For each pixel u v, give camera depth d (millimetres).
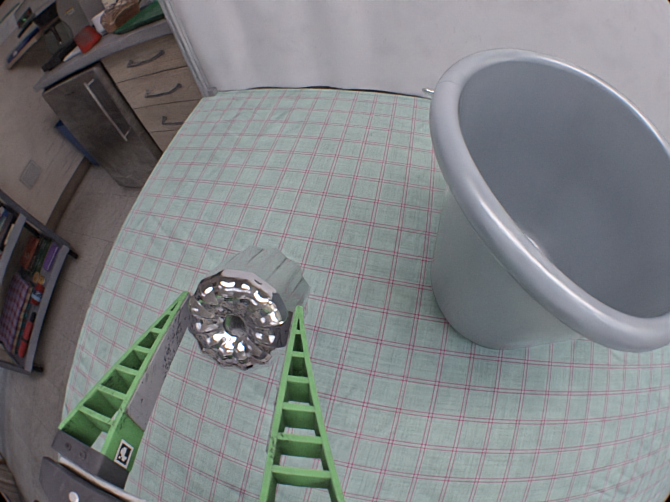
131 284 452
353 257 434
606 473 231
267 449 107
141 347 141
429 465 300
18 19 400
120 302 439
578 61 364
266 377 371
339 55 532
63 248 1221
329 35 494
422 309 391
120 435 100
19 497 554
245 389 366
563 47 353
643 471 198
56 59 699
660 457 192
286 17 468
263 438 335
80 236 1453
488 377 340
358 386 357
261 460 321
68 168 1547
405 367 361
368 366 367
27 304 1084
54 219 1500
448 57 473
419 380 351
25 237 1261
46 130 1265
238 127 588
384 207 465
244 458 323
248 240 464
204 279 174
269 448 107
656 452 204
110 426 100
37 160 1257
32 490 677
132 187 1555
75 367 389
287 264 228
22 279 1093
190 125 619
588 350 328
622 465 226
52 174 1415
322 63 565
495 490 269
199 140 588
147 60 689
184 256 464
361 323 392
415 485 290
